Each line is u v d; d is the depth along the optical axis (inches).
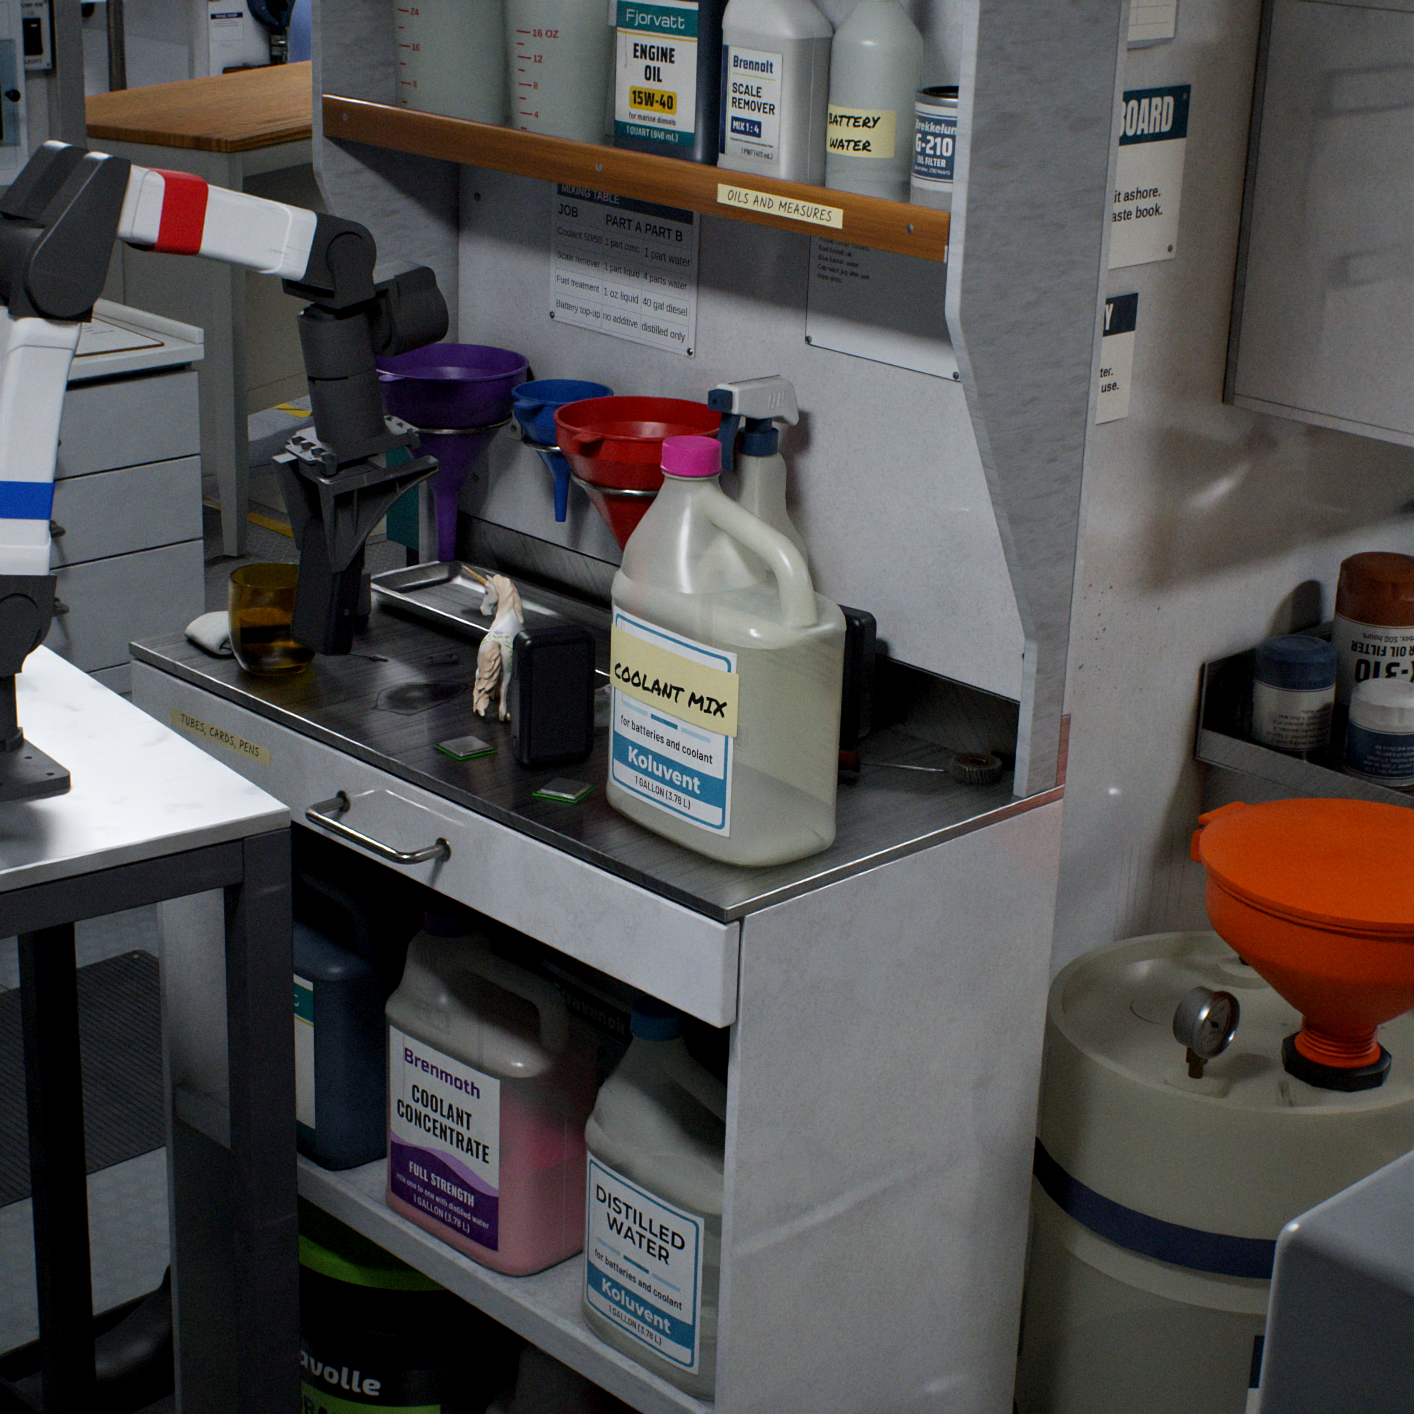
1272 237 99.17
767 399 87.64
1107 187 80.08
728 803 78.93
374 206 98.62
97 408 154.93
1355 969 87.56
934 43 83.49
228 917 81.36
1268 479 105.93
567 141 87.10
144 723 86.28
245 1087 82.54
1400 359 96.45
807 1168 82.70
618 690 81.74
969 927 85.18
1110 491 98.98
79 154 80.68
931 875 83.09
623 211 94.92
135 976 156.54
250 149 224.72
